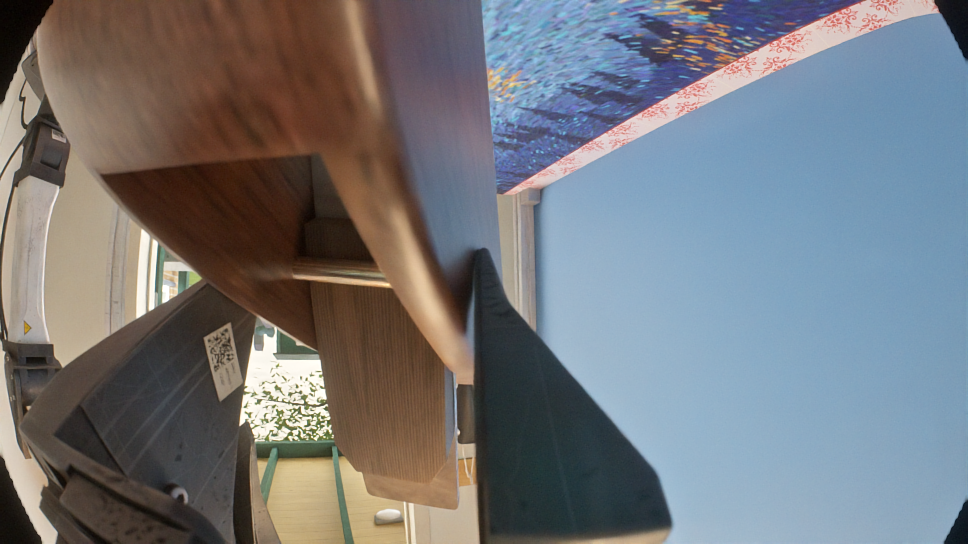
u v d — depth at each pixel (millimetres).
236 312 99
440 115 56
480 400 57
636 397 704
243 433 186
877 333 329
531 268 1049
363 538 2285
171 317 74
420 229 55
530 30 420
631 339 725
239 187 84
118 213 657
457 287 83
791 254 445
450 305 80
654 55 453
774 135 458
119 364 58
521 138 728
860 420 335
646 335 691
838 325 379
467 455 1378
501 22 406
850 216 365
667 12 368
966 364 202
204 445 82
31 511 381
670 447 618
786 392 439
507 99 585
